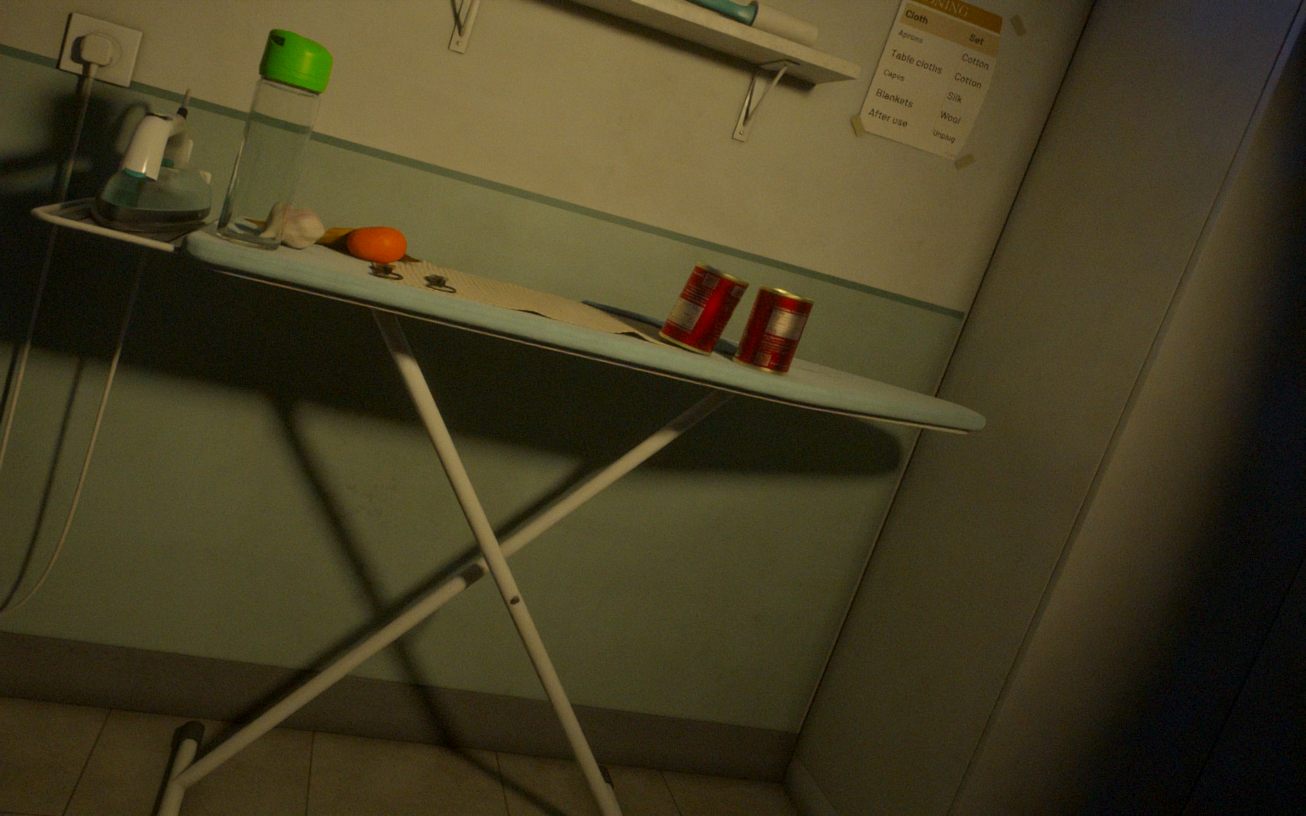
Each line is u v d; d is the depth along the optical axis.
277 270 1.191
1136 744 1.649
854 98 1.771
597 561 1.872
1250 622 1.642
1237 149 1.439
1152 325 1.493
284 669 1.775
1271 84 1.414
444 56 1.595
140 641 1.708
